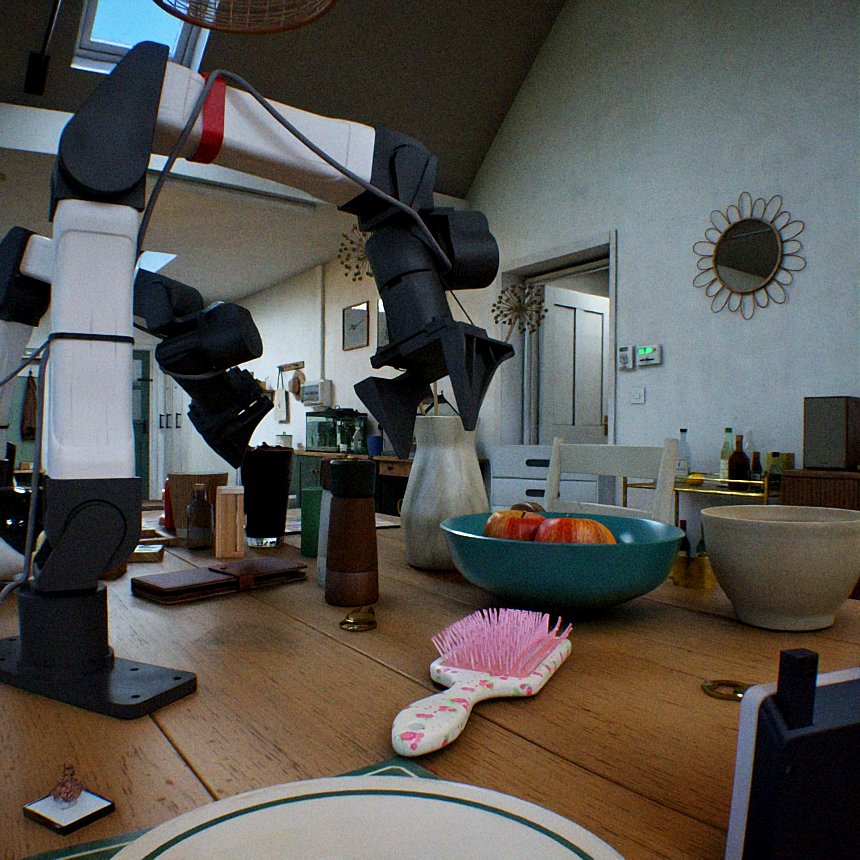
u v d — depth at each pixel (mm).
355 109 4252
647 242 3775
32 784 335
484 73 4412
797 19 3000
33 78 3339
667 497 1396
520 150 4598
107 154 469
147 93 481
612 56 3943
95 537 473
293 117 561
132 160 477
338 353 6684
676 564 840
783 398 3156
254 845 268
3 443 950
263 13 3611
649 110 3745
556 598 637
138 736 408
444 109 4493
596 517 834
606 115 3996
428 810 294
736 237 3330
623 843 299
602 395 5287
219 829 273
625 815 324
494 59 4364
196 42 3752
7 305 890
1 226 5479
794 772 245
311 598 764
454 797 301
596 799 341
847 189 2868
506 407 4775
